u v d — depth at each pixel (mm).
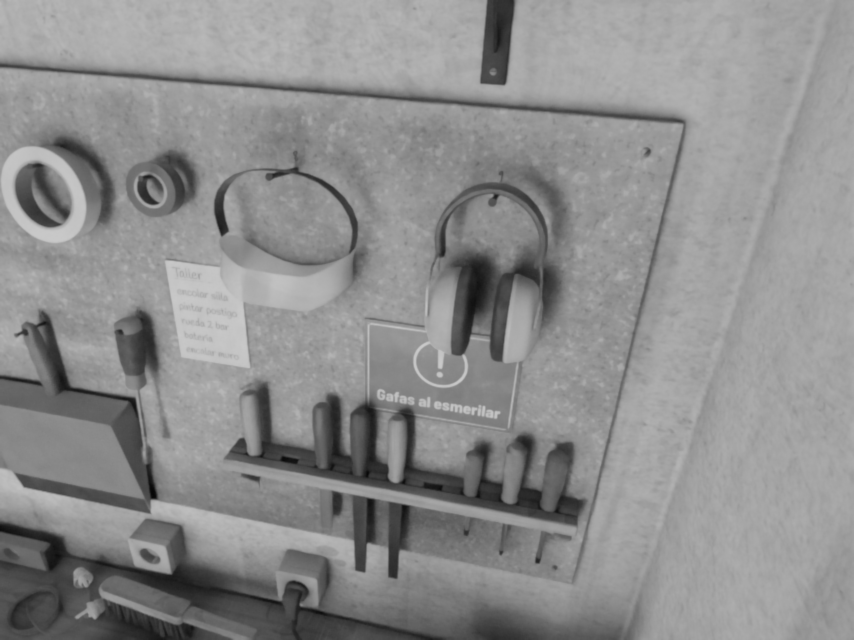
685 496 738
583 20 566
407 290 711
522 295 603
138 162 706
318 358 784
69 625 1018
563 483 753
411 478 821
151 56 669
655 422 752
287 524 947
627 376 731
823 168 494
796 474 471
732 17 541
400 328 734
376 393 788
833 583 401
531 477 802
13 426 897
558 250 650
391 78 627
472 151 621
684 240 641
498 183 592
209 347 812
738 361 626
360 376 784
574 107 603
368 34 612
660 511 813
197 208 718
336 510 909
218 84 649
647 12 553
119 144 701
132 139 694
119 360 799
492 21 578
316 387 807
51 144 719
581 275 658
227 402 853
